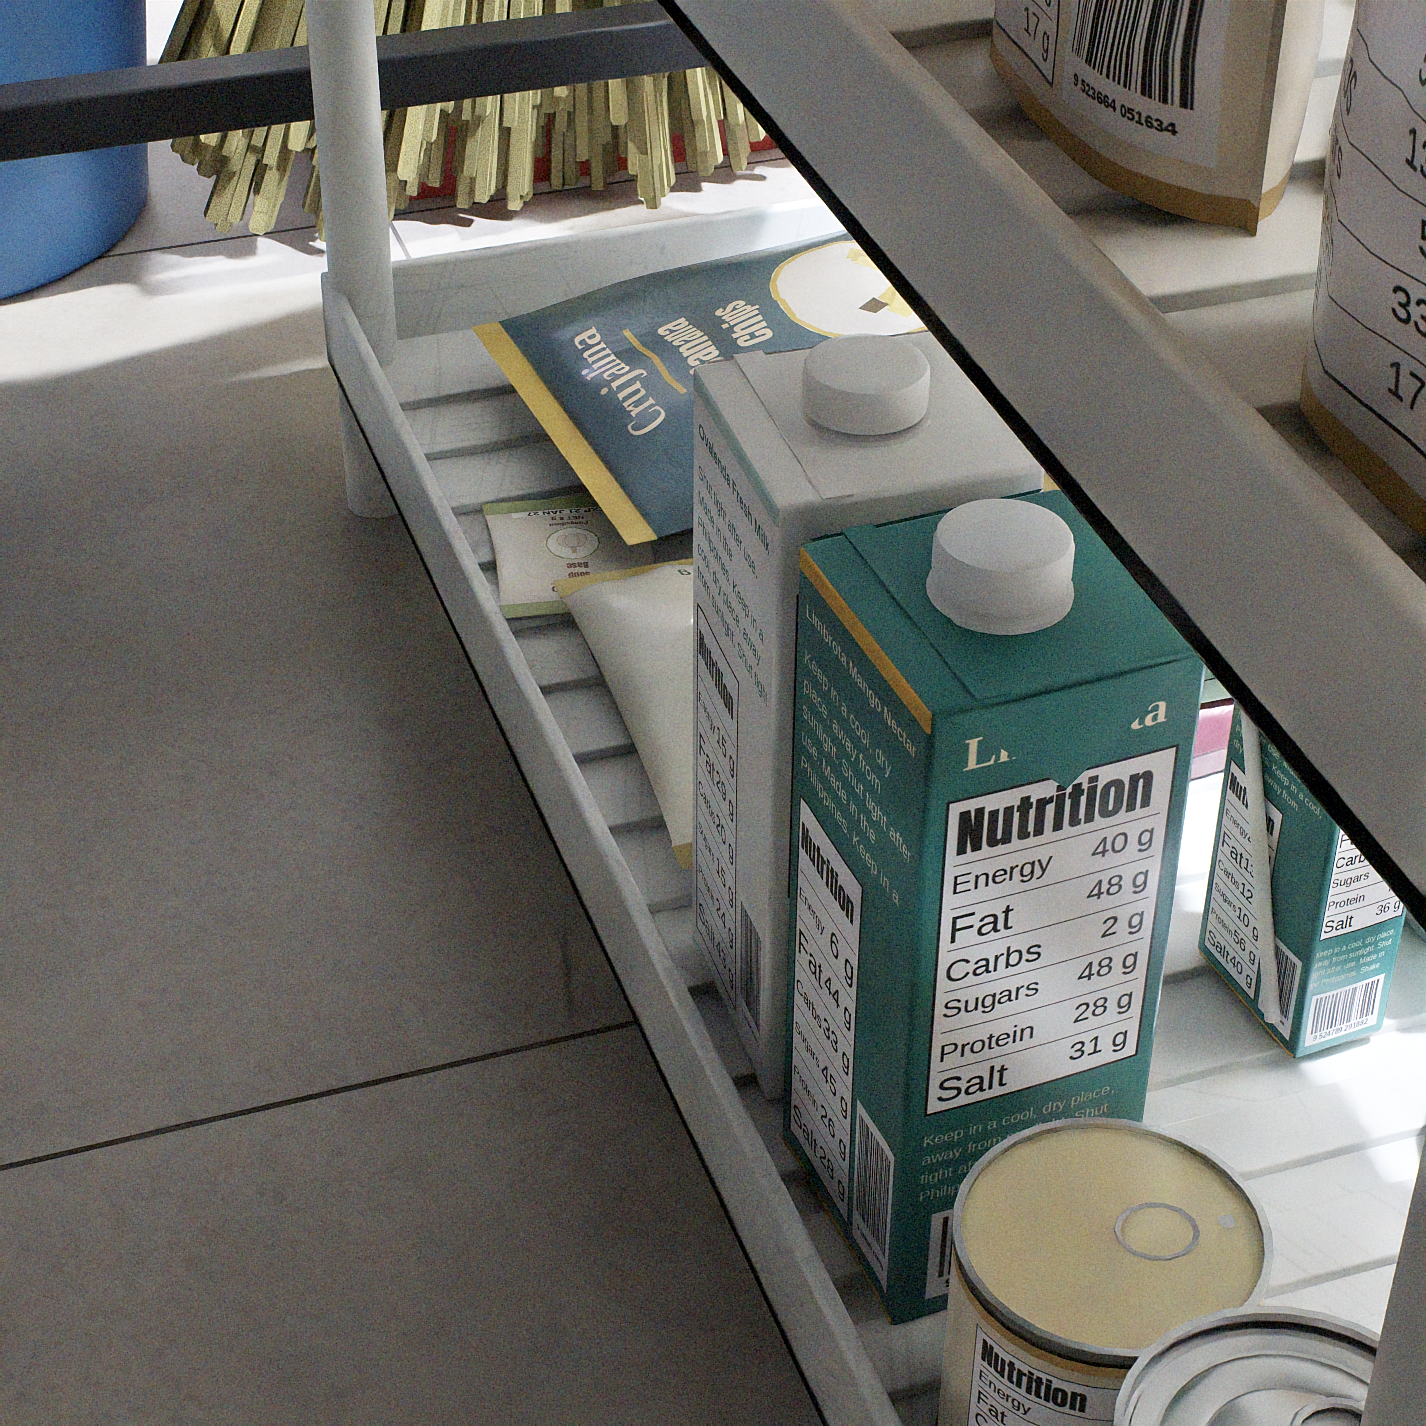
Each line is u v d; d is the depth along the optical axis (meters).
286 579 1.131
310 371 1.267
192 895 0.973
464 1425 0.789
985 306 0.466
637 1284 0.832
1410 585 0.357
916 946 0.643
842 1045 0.706
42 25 1.245
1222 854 0.809
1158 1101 0.795
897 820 0.636
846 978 0.692
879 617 0.631
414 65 1.153
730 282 1.071
